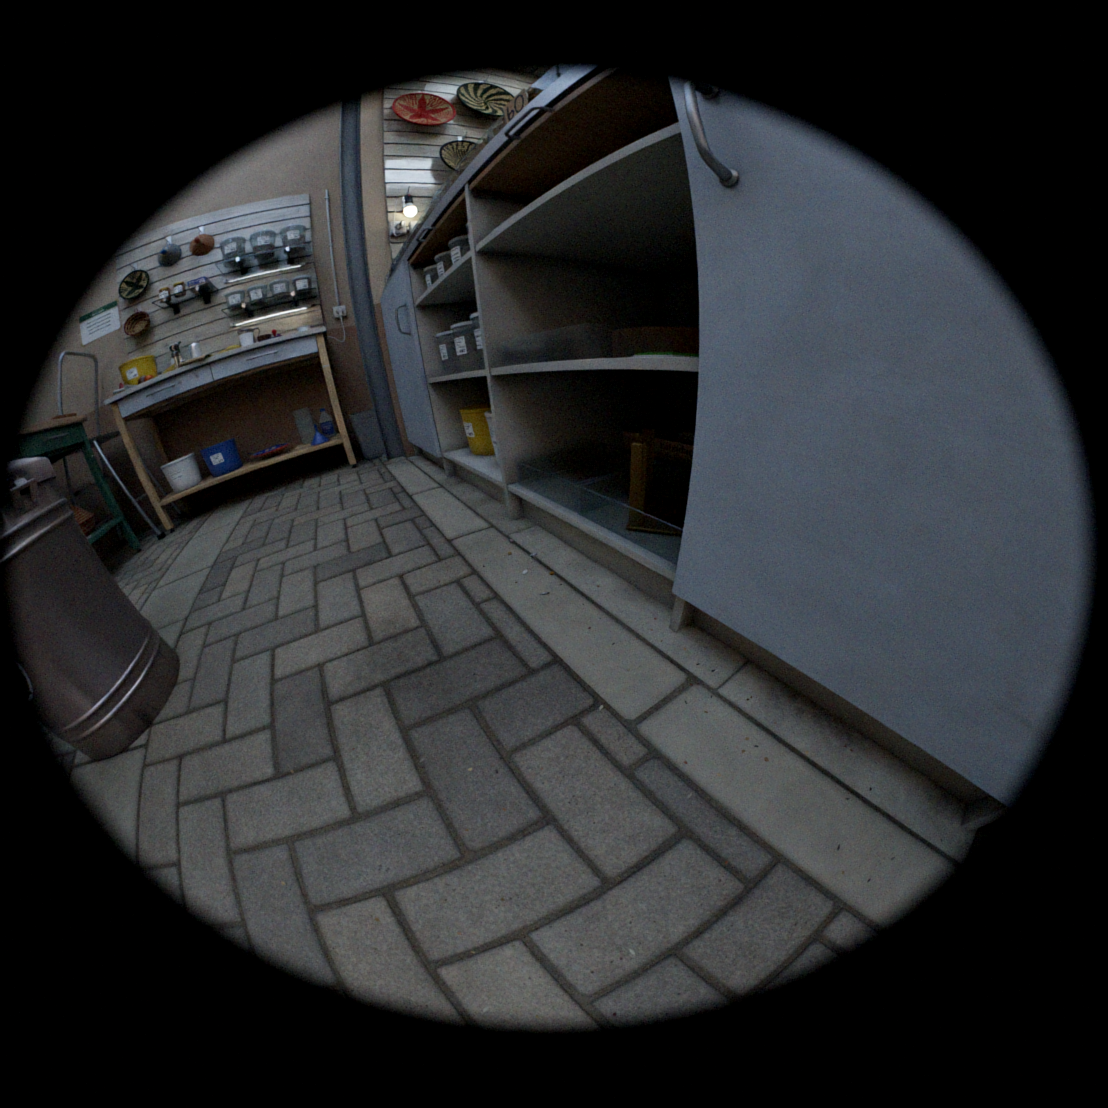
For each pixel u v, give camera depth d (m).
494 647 0.540
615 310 0.779
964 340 0.098
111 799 0.176
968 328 0.091
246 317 1.215
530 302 0.661
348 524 1.036
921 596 0.191
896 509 0.194
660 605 0.599
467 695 0.457
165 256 0.658
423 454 1.782
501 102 0.689
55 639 0.191
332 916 0.163
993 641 0.134
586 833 0.275
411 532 0.937
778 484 0.284
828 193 0.103
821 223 0.126
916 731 0.201
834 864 0.176
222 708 0.401
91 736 0.216
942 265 0.079
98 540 1.032
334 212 1.108
